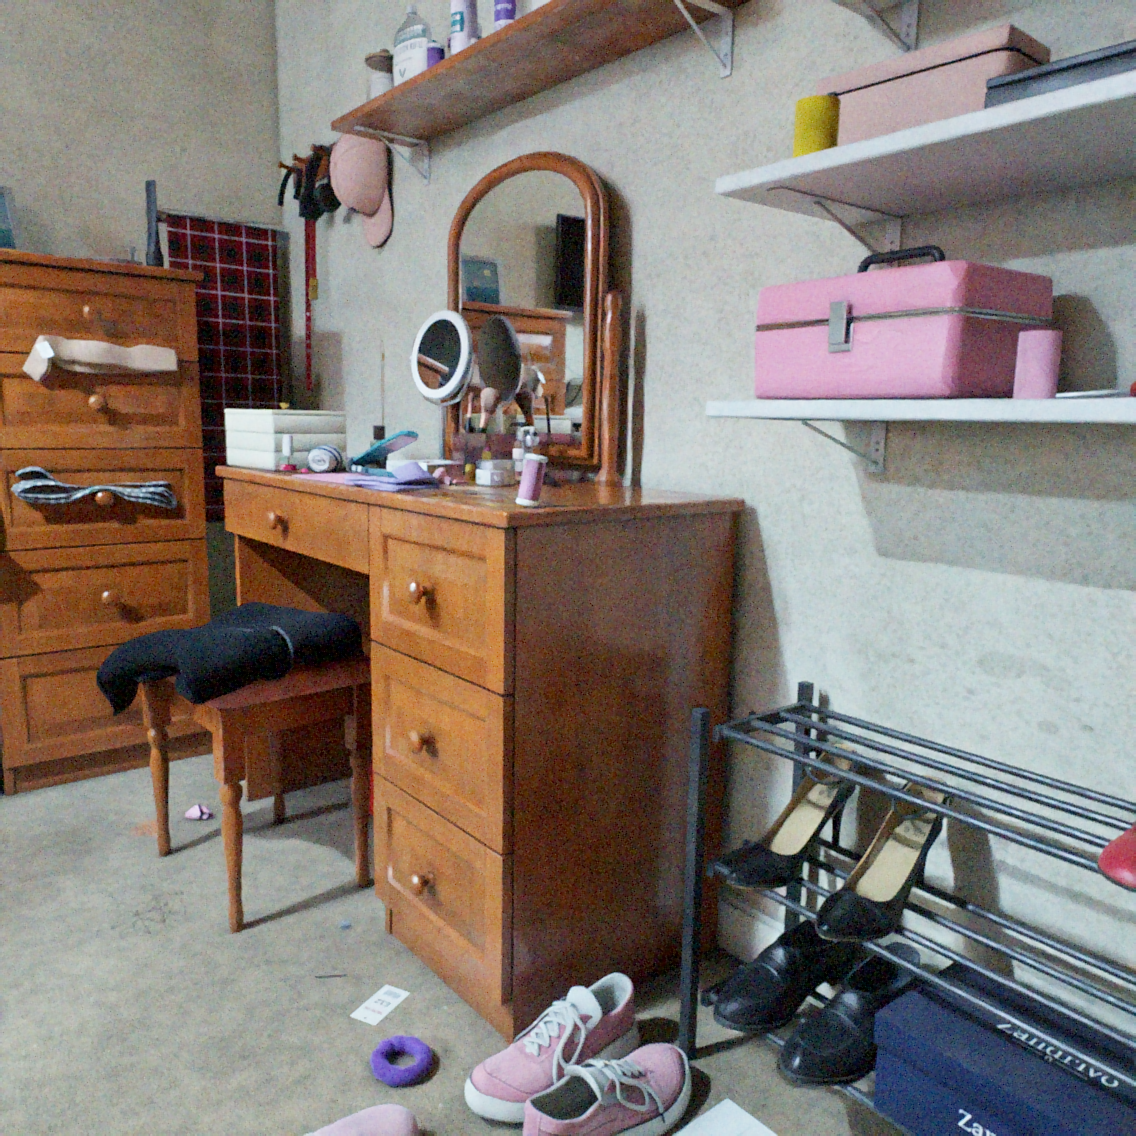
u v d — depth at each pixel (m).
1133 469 1.024
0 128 2.304
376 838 1.552
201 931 1.590
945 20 1.146
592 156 1.668
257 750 2.109
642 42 1.519
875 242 1.244
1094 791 1.029
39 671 2.115
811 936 1.350
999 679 1.163
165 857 1.849
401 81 1.852
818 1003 1.414
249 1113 1.182
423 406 2.211
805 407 1.029
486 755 1.258
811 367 1.076
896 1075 1.046
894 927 1.091
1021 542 1.126
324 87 2.467
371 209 2.252
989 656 1.170
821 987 1.407
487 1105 1.156
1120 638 1.049
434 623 1.350
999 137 0.870
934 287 0.943
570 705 1.286
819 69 1.289
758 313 1.136
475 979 1.333
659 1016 1.385
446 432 2.008
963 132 0.866
